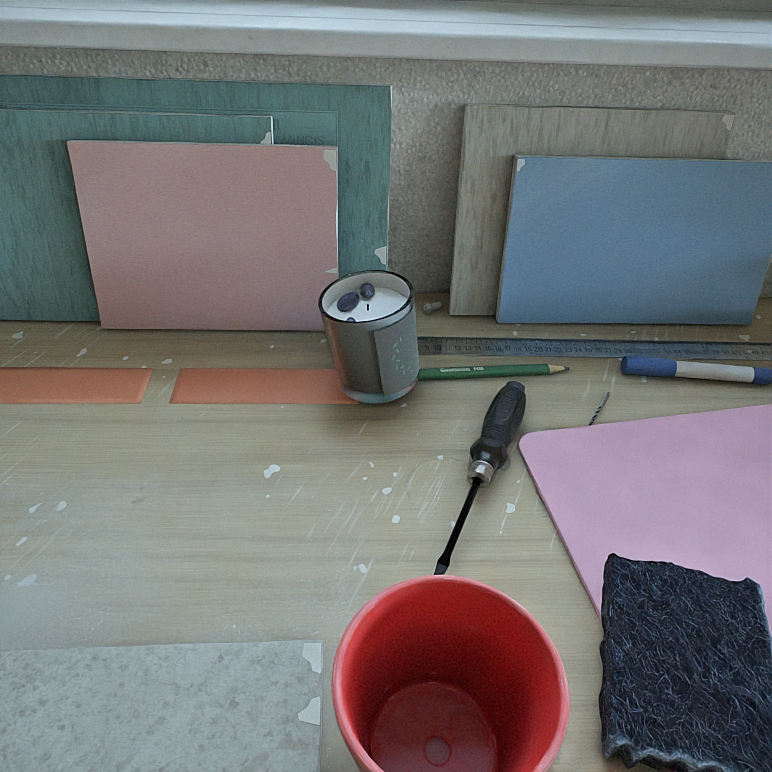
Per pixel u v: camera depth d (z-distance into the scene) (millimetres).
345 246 634
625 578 416
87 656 373
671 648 381
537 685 308
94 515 465
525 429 552
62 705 352
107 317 629
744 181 614
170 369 596
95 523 460
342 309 540
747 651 381
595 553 451
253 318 637
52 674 365
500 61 571
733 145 630
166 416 547
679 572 423
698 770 334
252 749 339
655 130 601
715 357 641
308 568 438
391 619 329
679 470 515
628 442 538
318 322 642
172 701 356
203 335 638
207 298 625
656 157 612
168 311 630
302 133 584
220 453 517
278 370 600
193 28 505
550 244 634
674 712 355
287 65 566
